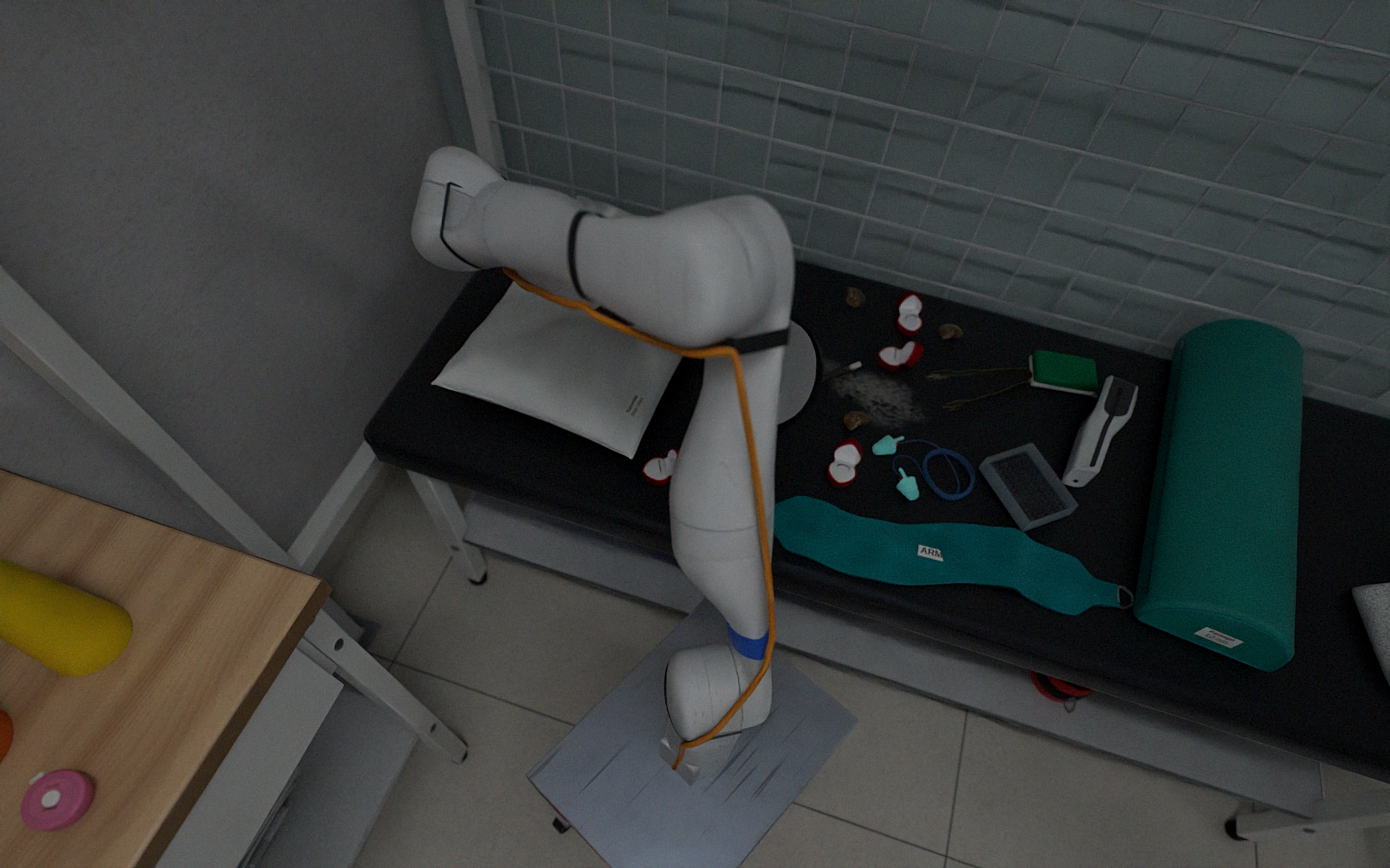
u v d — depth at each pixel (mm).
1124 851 1398
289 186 1156
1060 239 1300
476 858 1331
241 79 1016
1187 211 1192
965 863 1372
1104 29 1023
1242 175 1122
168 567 719
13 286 687
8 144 773
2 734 625
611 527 1087
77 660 645
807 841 1376
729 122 1313
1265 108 1040
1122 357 1262
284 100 1096
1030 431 1172
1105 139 1140
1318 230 1153
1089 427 1114
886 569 1020
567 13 1242
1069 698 1275
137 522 741
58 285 865
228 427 1188
